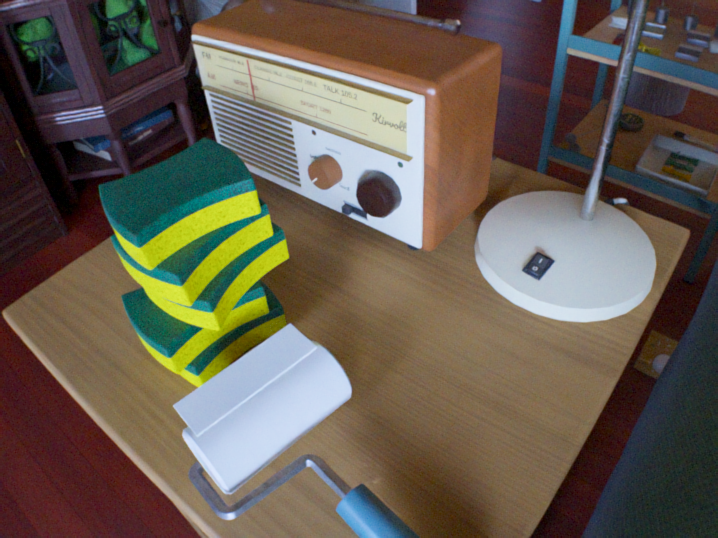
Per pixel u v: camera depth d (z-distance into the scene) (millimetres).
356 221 509
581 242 433
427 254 471
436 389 373
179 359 356
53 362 406
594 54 1071
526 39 2331
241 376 329
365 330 415
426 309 426
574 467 937
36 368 1158
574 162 1253
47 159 1619
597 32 1164
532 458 332
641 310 412
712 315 409
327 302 437
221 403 316
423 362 390
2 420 1060
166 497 936
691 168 1215
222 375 330
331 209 524
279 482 304
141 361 404
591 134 1353
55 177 1734
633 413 1004
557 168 1597
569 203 477
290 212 524
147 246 306
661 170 1224
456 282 445
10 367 1163
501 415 356
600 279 409
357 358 396
